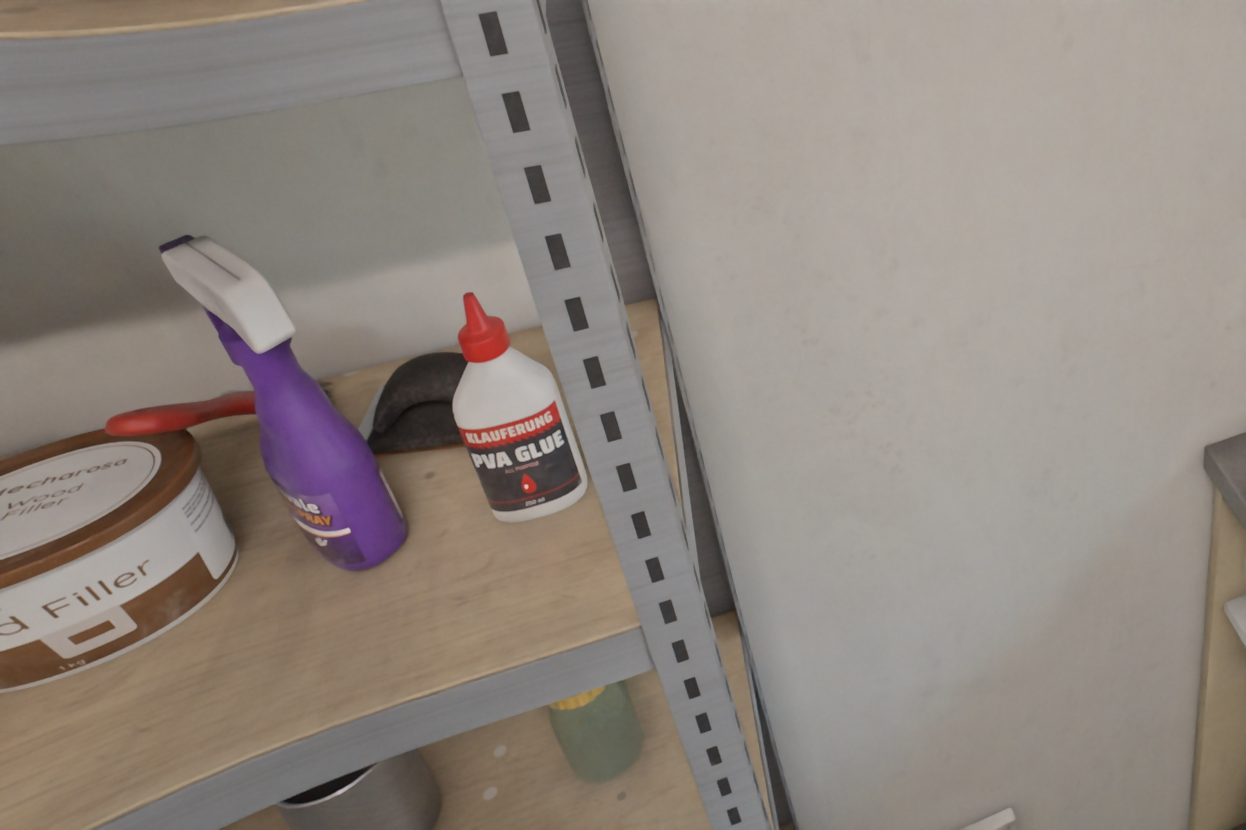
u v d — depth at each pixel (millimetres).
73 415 812
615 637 671
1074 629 1463
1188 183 1177
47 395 800
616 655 678
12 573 605
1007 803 1591
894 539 1239
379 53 464
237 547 717
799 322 1047
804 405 1096
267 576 701
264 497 759
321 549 697
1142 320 1246
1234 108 1155
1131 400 1302
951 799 1526
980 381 1183
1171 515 1439
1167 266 1223
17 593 615
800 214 992
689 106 902
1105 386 1271
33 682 648
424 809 953
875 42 944
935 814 1527
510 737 1043
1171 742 1707
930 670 1374
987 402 1202
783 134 948
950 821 1551
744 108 922
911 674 1362
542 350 900
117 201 757
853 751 1385
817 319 1054
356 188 819
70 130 432
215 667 648
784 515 1152
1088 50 1041
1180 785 1784
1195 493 1439
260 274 612
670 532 648
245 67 444
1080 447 1302
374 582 698
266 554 716
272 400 647
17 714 640
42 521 633
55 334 783
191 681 641
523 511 738
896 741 1412
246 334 604
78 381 802
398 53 467
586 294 555
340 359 873
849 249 1032
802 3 901
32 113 426
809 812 1406
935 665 1374
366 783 889
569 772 1015
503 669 648
